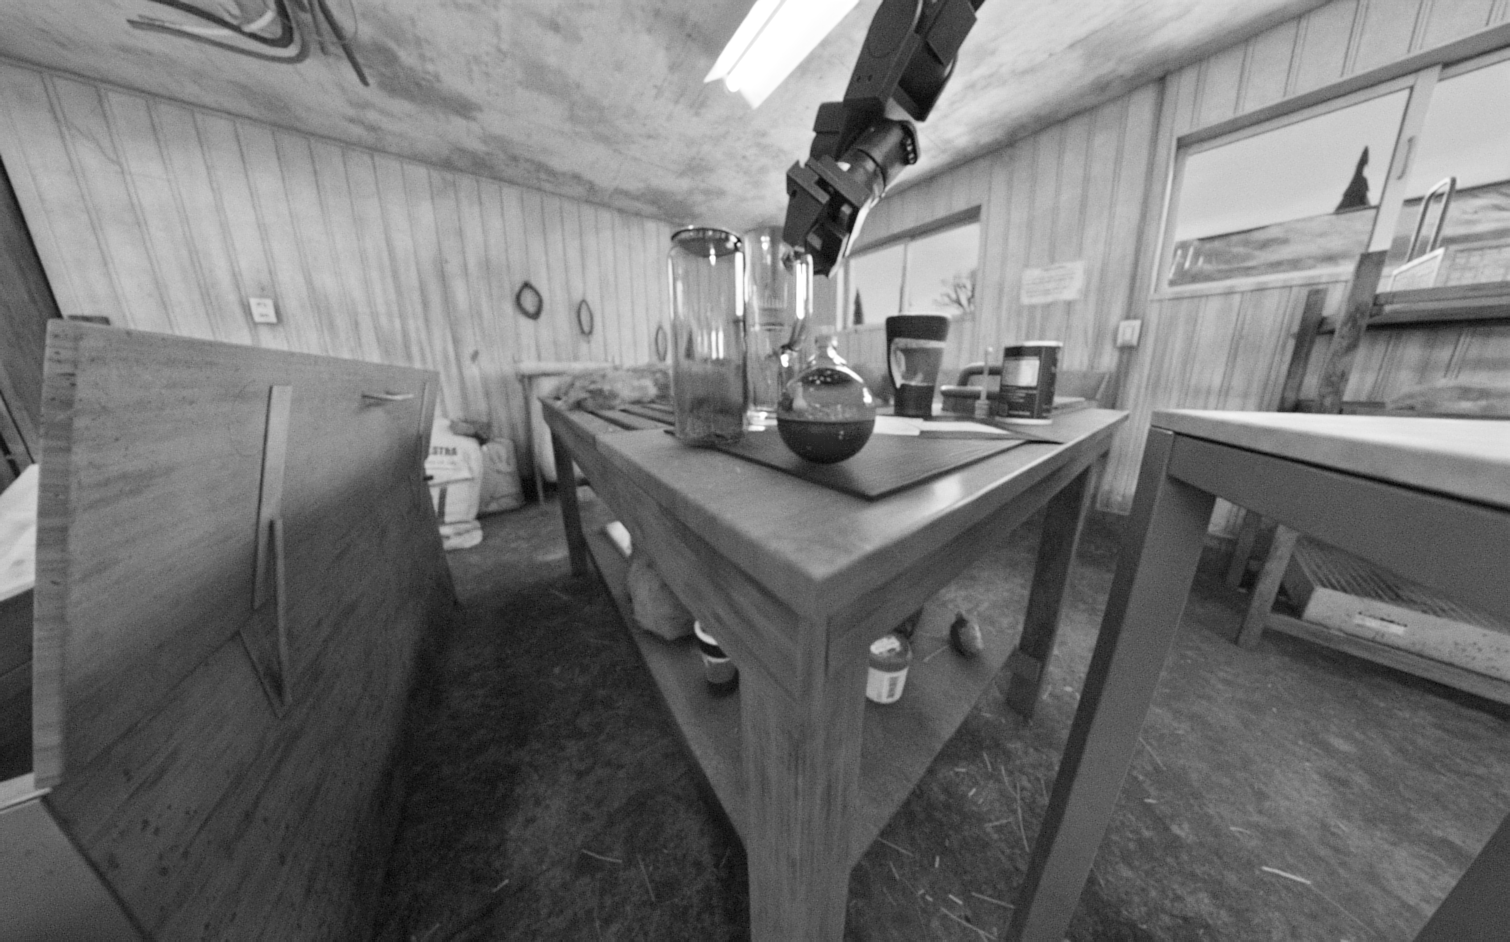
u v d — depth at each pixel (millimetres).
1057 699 882
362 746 523
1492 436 136
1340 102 1080
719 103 1566
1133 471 1601
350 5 1058
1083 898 516
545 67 1338
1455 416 713
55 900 199
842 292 2964
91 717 206
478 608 1248
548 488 2632
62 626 188
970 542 239
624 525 365
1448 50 900
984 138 1776
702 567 206
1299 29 1067
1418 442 121
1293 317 1178
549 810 643
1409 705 802
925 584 202
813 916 237
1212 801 634
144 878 232
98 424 193
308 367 400
